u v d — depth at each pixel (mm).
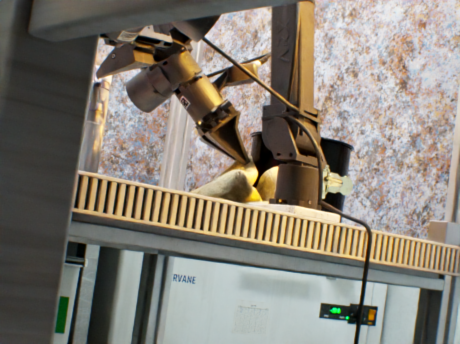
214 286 2580
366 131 1803
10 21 318
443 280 1547
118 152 2108
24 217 321
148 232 1175
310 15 1441
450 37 1691
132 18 278
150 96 1562
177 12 264
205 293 2561
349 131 1834
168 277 2130
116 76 2100
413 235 1683
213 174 2106
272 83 1419
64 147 330
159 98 1567
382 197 1749
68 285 2270
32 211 323
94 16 288
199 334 2550
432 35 1722
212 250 1239
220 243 1261
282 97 1363
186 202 1163
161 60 1599
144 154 2152
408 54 1757
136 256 2416
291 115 1378
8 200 317
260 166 1567
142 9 271
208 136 1536
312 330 2821
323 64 1914
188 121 2179
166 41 1256
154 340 2119
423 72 1724
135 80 1570
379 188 1758
